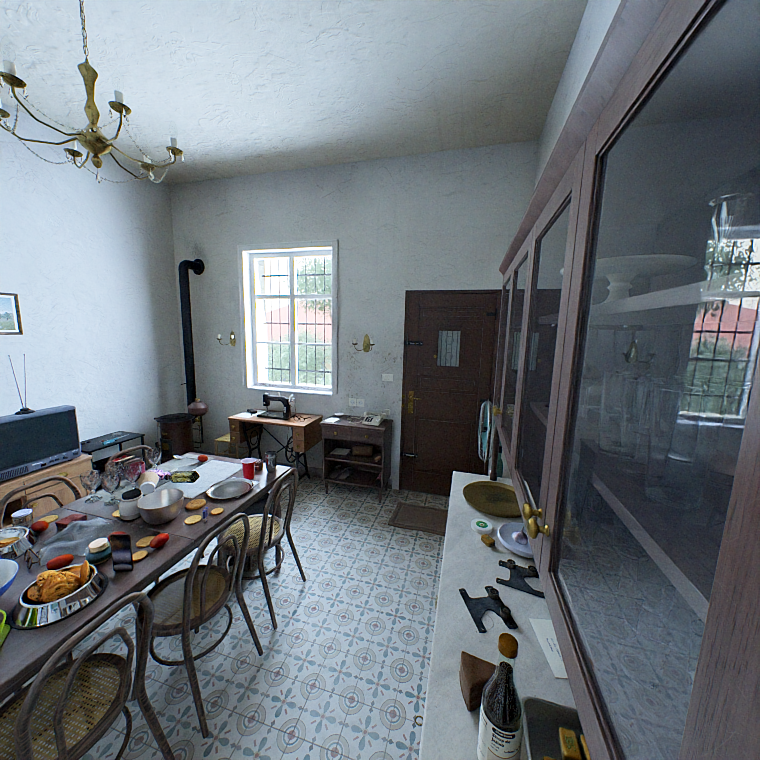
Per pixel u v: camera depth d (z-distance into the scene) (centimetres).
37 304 273.5
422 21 173.9
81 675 118.9
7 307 255.5
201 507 176.4
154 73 214.2
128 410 353.1
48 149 274.0
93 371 317.6
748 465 17.5
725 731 17.8
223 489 195.9
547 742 65.5
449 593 102.4
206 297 390.7
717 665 18.7
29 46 195.5
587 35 158.8
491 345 310.1
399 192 313.4
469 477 184.7
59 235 285.0
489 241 297.8
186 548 145.5
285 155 312.1
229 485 201.1
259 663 168.8
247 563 240.1
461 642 86.3
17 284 260.7
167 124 268.2
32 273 269.1
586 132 49.3
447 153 297.2
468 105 237.4
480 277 304.1
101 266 318.6
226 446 413.6
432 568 239.4
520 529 135.2
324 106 242.1
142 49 195.7
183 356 412.5
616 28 34.8
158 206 371.6
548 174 66.3
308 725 142.9
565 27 175.4
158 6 169.1
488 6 165.1
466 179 295.9
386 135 276.3
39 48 196.7
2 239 250.8
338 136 279.3
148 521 158.0
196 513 170.7
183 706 148.9
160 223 375.2
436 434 337.4
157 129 275.4
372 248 328.0
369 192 321.2
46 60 205.6
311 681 160.8
